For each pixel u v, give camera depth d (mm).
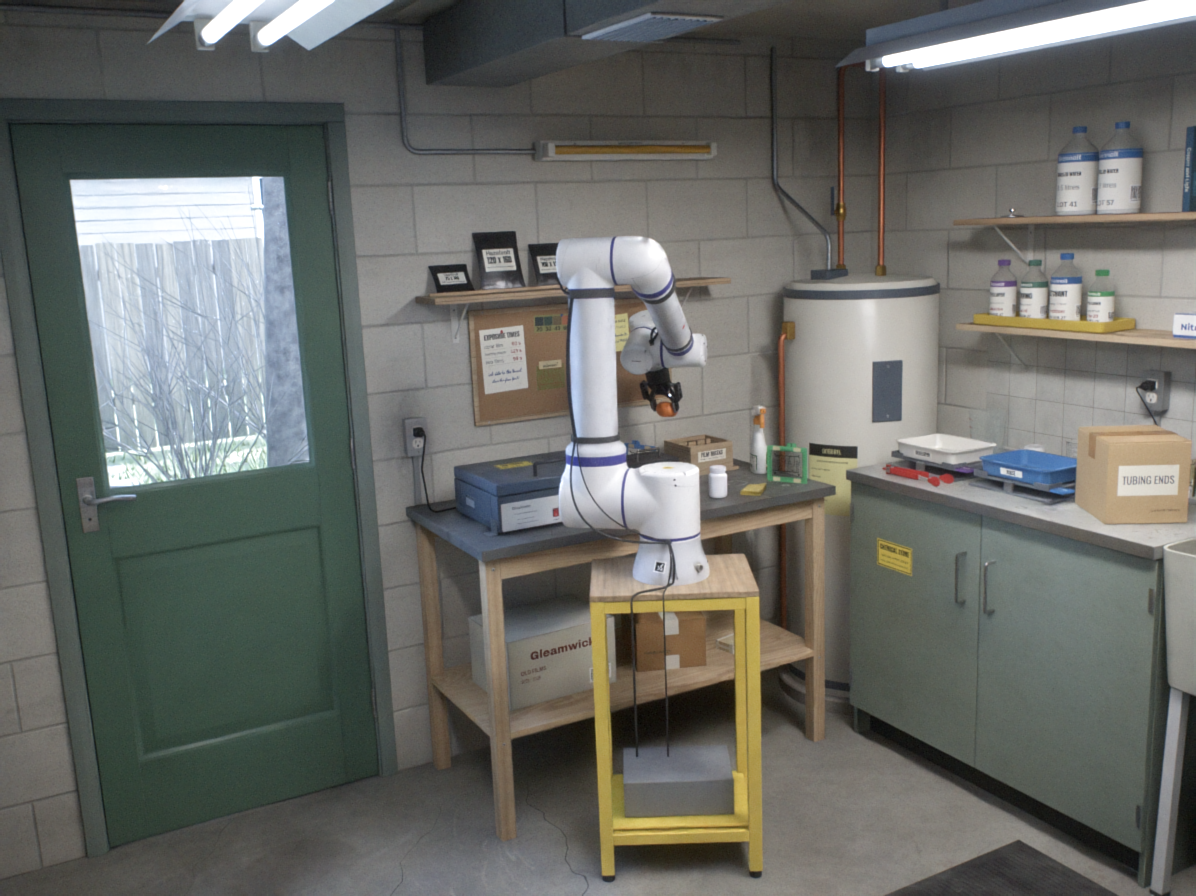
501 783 3138
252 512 3258
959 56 2416
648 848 3106
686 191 3794
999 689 3139
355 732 3518
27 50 2808
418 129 3318
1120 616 2762
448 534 3170
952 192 3838
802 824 3196
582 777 3521
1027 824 3149
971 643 3209
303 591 3371
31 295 2896
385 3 1619
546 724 3179
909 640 3433
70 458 3001
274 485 3276
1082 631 2867
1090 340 3429
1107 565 2776
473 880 2988
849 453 3727
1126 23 2067
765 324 4039
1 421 2907
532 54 2798
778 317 4062
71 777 3126
